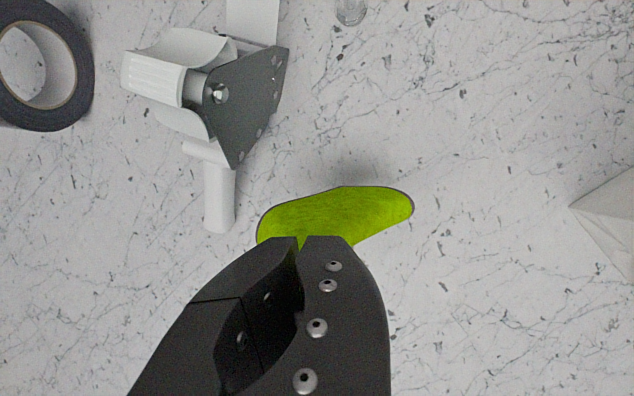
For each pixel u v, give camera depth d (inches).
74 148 15.97
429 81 13.05
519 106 12.64
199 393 3.04
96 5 14.96
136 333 16.59
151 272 16.05
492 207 13.20
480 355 13.94
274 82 12.75
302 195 14.41
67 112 14.26
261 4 11.31
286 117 14.13
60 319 17.25
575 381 13.44
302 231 7.29
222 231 13.98
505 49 12.50
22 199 16.79
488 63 12.64
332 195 10.24
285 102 14.07
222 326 3.72
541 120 12.57
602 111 12.21
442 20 12.73
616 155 12.30
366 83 13.45
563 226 12.86
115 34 14.97
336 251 5.09
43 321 17.44
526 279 13.30
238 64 9.49
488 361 13.92
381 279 14.26
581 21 12.00
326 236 5.67
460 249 13.59
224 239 15.24
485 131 12.93
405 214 9.81
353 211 8.42
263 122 12.98
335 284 4.14
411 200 10.14
